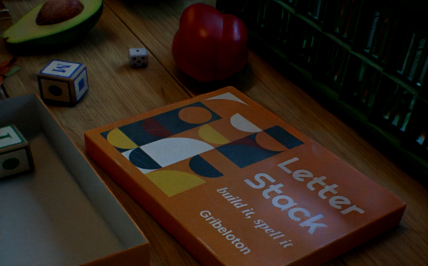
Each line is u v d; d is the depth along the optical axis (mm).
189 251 446
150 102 597
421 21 456
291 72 633
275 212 452
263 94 621
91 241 445
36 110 529
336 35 560
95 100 595
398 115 605
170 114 544
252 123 540
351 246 455
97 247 441
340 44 548
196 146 510
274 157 504
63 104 586
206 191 466
